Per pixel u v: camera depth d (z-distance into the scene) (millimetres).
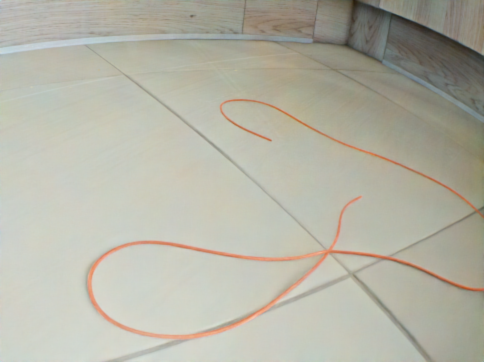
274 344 246
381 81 755
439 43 721
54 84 582
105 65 659
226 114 517
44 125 471
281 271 296
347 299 275
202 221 340
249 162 420
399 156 466
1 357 231
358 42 964
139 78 611
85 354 237
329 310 268
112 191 369
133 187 375
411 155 473
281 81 653
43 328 250
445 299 269
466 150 520
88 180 382
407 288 281
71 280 284
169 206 354
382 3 782
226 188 380
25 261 296
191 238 323
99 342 244
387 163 446
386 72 837
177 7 793
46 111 503
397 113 602
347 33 983
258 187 384
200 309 267
